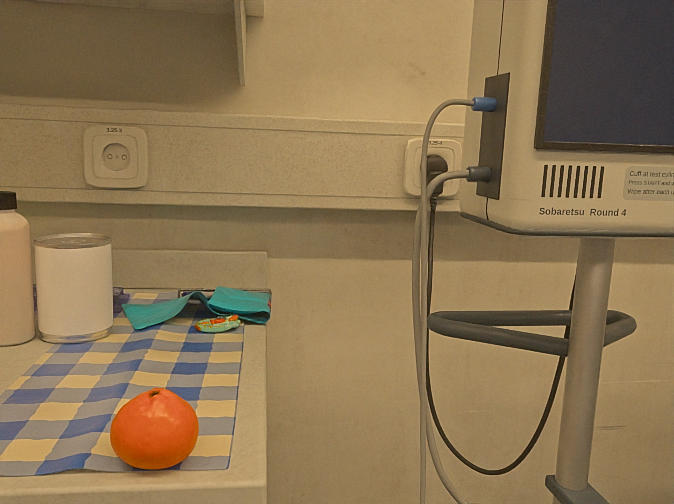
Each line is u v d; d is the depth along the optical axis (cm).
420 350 56.3
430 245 90.5
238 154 88.7
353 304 101.2
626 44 48.8
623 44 48.7
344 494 107.2
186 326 76.8
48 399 54.7
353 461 106.3
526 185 50.1
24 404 53.6
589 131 49.6
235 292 83.4
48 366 62.5
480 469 88.3
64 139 85.7
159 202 88.7
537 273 103.9
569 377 63.2
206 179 88.9
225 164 88.8
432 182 54.0
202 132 87.6
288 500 106.2
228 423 51.5
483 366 105.8
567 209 50.8
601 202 51.2
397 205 92.7
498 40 53.3
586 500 62.5
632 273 105.9
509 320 74.5
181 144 87.6
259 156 89.1
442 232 100.7
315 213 97.8
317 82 94.2
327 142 89.9
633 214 51.9
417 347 56.3
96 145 85.2
